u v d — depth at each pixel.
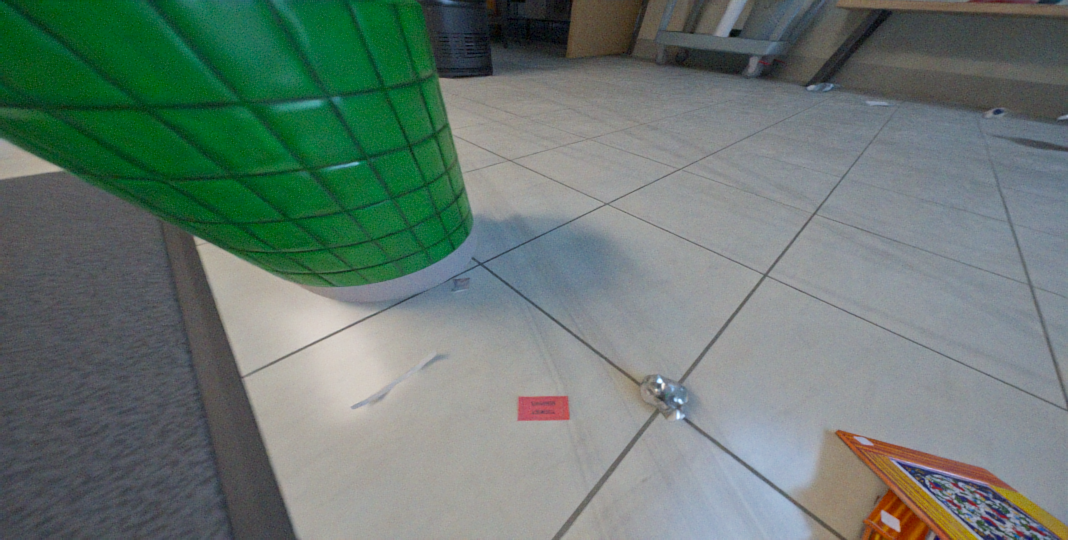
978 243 0.470
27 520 0.168
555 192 0.524
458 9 1.066
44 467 0.186
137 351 0.248
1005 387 0.276
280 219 0.163
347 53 0.121
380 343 0.275
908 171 0.704
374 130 0.151
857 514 0.197
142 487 0.182
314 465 0.201
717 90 1.405
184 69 0.097
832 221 0.499
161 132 0.110
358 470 0.200
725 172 0.637
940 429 0.243
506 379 0.255
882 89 1.694
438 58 1.186
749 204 0.529
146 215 0.393
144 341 0.255
